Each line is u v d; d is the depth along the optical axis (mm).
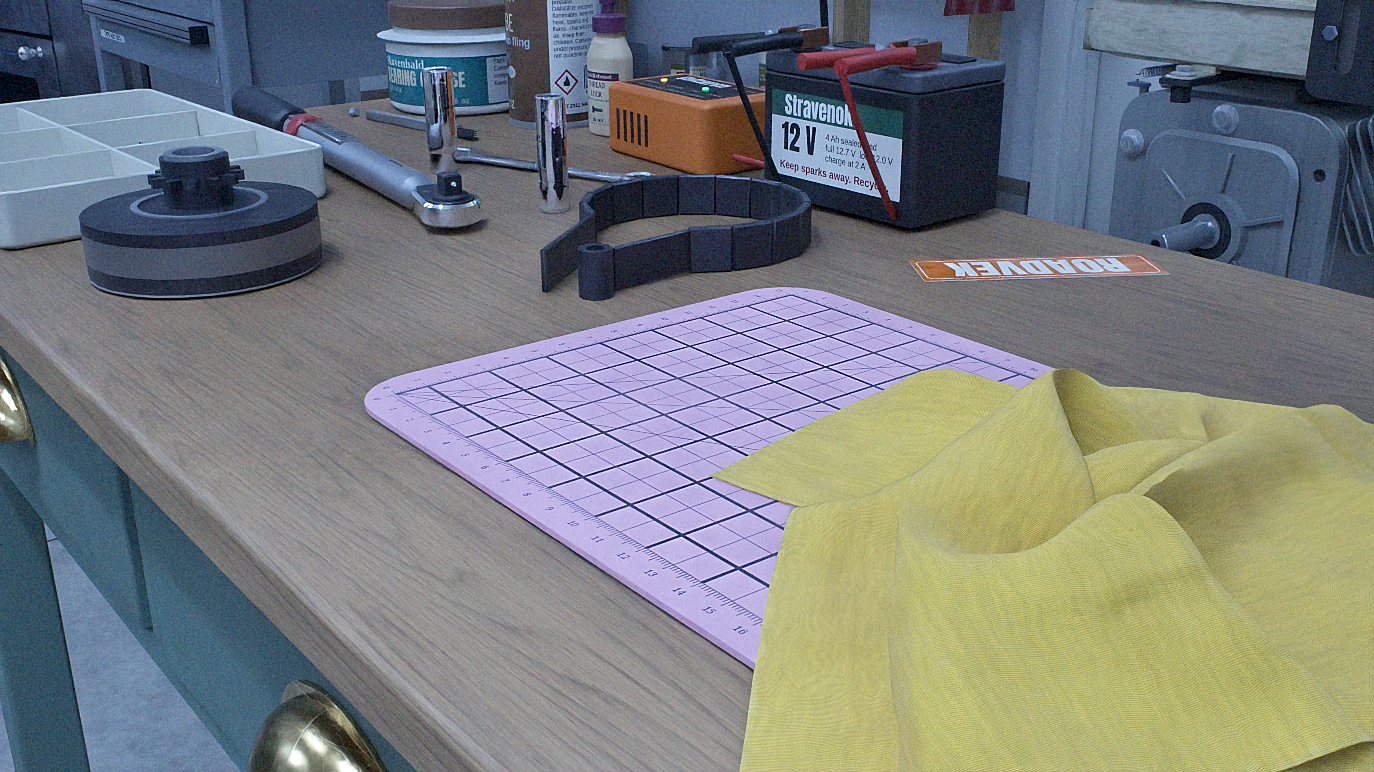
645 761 311
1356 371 535
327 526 419
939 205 730
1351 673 339
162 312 613
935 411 455
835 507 402
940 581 313
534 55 981
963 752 281
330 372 542
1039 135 3645
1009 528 363
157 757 1644
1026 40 3627
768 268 670
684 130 852
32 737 1030
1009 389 451
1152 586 314
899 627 312
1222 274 655
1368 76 831
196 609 548
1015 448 373
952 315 601
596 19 947
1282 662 305
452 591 382
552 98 749
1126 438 407
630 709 329
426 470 456
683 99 851
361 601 377
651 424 482
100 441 526
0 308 624
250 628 496
